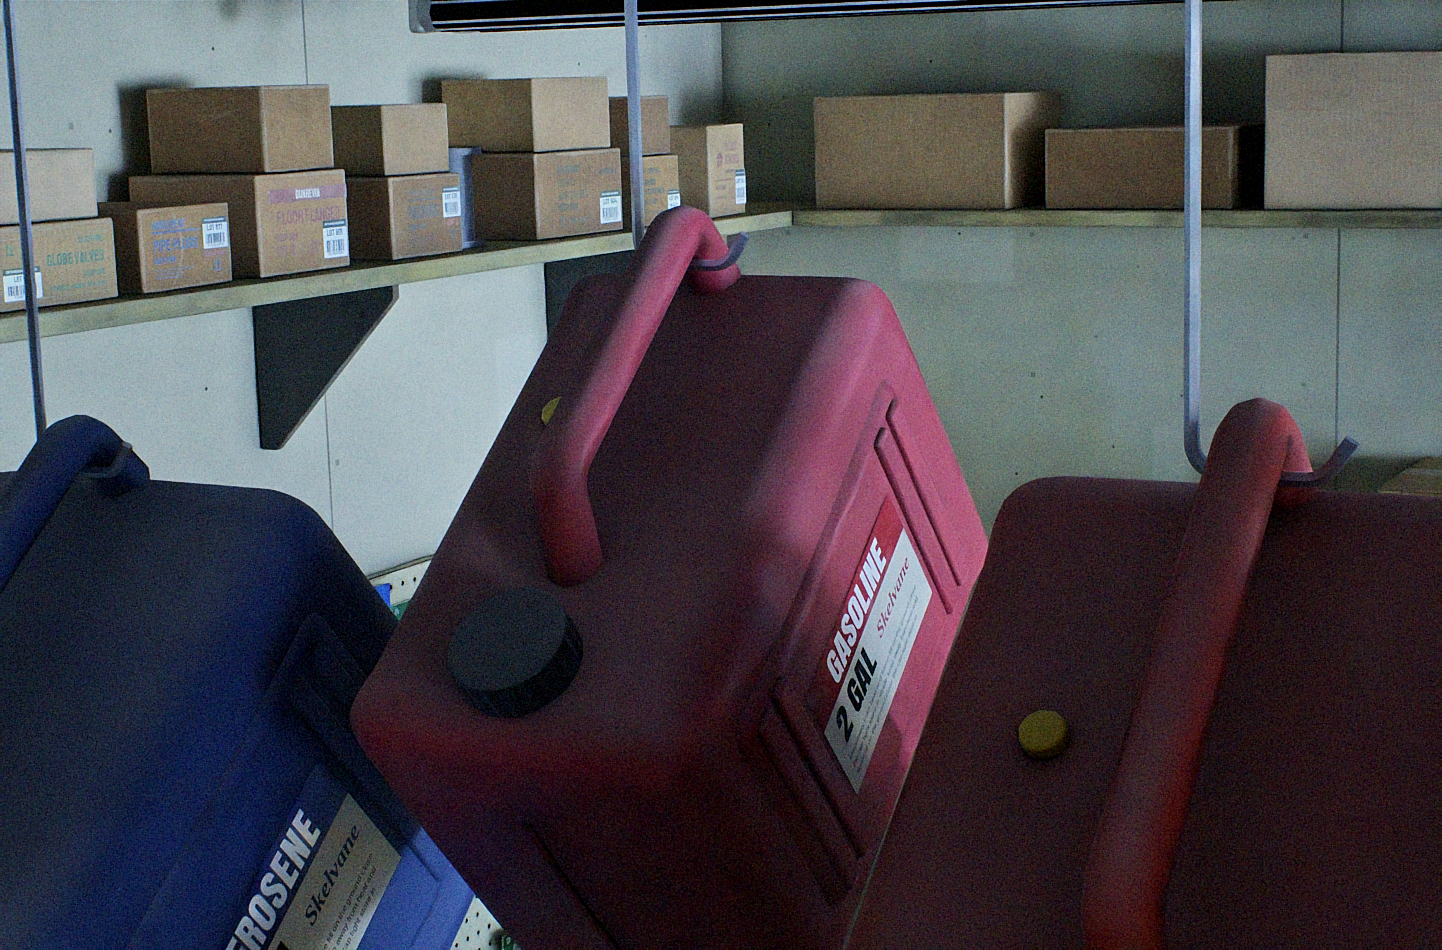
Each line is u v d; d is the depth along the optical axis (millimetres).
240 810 1108
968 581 1207
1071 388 3427
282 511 1149
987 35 3403
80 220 2136
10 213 2074
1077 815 792
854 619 1067
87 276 2145
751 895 1012
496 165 2835
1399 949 720
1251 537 785
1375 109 2937
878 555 1086
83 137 2413
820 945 1064
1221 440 810
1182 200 3074
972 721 833
